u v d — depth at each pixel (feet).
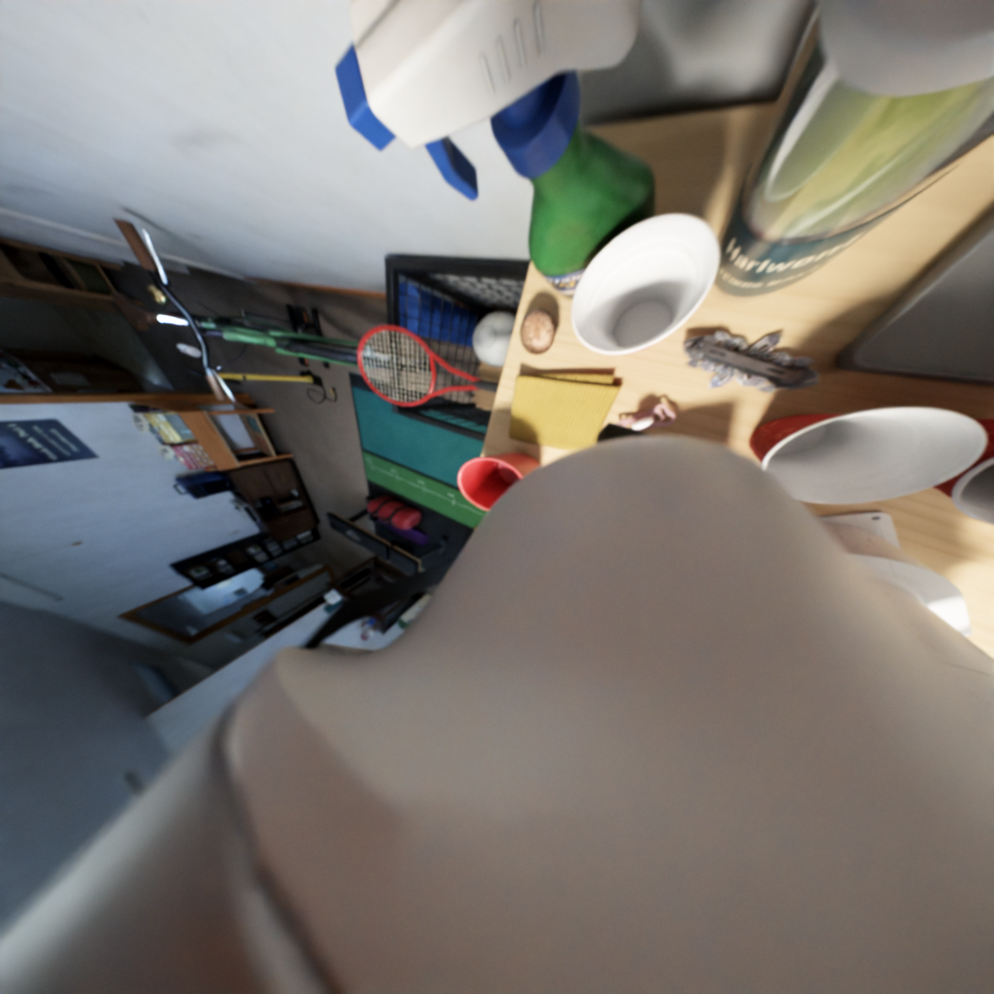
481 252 1.592
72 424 6.069
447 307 2.723
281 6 0.537
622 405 0.917
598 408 0.918
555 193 0.417
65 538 7.016
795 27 0.426
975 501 0.504
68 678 6.011
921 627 0.511
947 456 0.453
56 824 3.632
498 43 0.240
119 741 5.563
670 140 0.573
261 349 6.517
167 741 6.501
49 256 7.600
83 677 6.384
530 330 0.833
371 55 0.260
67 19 0.654
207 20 0.592
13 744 4.076
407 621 9.211
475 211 1.155
